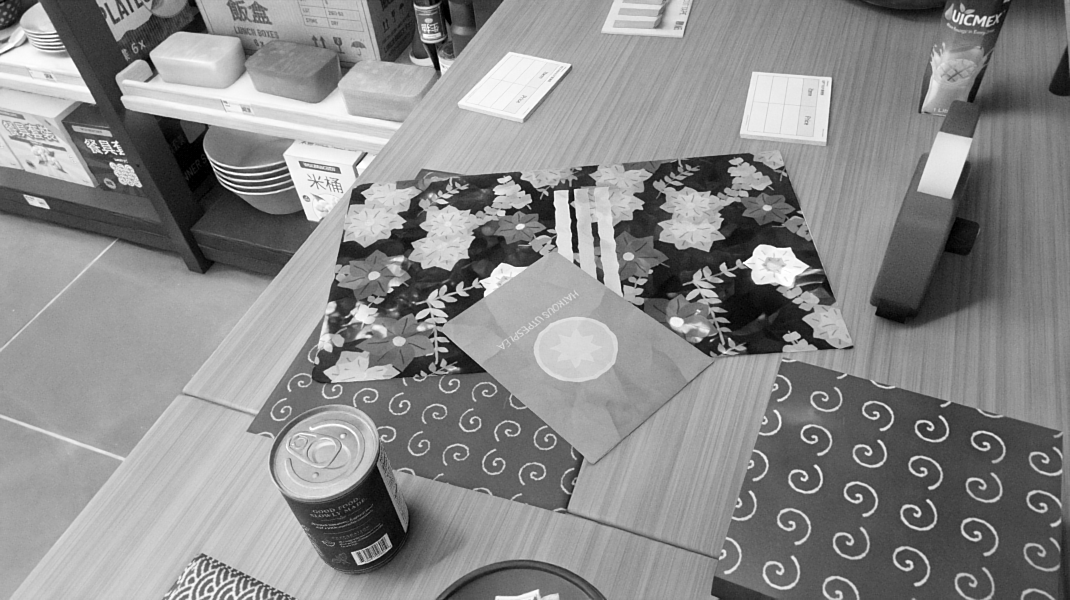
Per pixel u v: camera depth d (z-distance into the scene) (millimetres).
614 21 1008
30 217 2344
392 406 630
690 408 605
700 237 730
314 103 1657
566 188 794
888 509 441
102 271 2153
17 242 2270
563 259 722
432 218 780
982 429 469
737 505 450
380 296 713
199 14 1983
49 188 2192
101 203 2125
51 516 1646
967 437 467
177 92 1678
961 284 666
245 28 1763
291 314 710
